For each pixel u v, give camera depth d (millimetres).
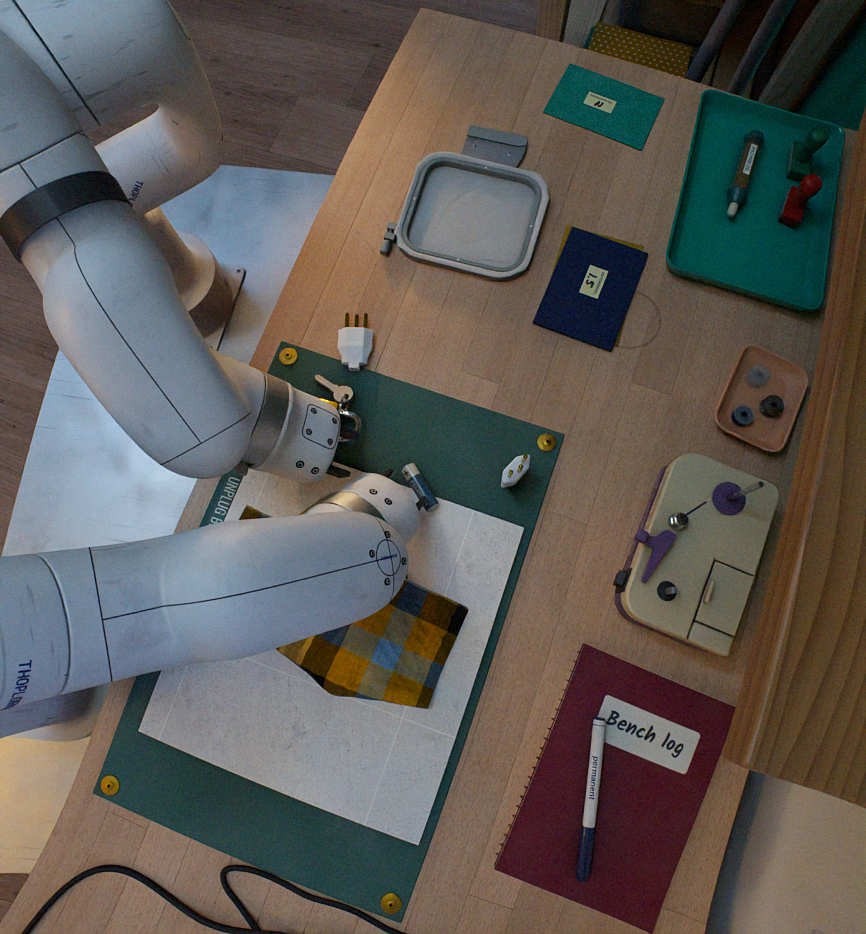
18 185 353
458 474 629
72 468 808
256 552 367
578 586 605
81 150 372
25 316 1515
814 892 457
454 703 576
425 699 566
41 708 576
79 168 370
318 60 1680
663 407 644
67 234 375
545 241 689
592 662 580
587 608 600
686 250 681
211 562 354
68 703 622
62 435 818
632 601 552
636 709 570
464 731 574
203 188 901
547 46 753
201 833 554
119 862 550
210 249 878
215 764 566
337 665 569
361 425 623
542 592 604
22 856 701
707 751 560
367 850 551
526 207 698
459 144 719
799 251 680
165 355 392
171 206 895
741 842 566
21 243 368
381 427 641
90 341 372
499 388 651
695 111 729
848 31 1072
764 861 521
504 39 756
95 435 817
